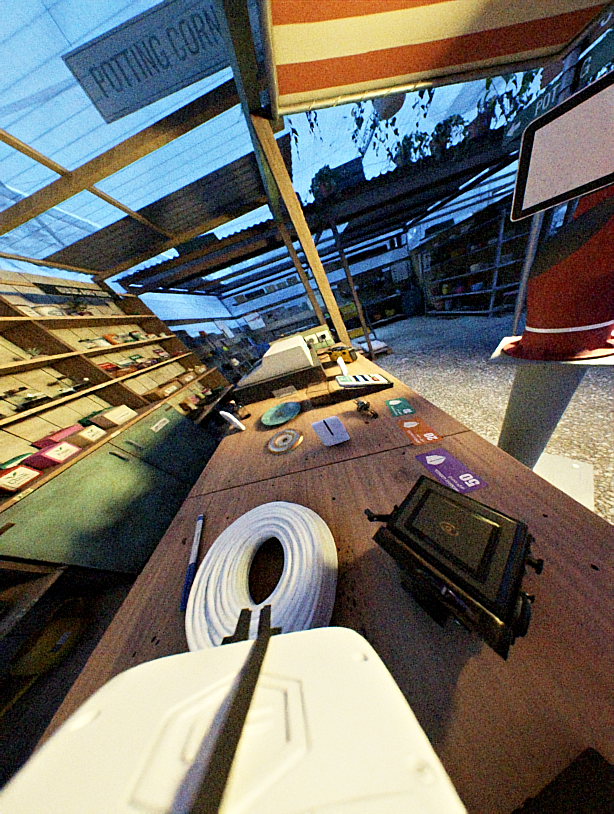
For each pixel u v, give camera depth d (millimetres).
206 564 229
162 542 326
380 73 692
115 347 1487
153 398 1573
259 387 751
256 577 239
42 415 1141
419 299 5085
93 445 1000
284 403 671
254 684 52
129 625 234
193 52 801
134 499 1044
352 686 55
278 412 637
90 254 1598
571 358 426
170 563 289
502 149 1742
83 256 1596
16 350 1168
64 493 829
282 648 69
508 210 2371
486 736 123
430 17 567
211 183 1359
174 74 827
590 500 747
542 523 205
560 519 203
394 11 543
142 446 1206
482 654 148
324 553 209
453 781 115
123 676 63
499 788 110
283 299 5235
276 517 255
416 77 727
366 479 317
